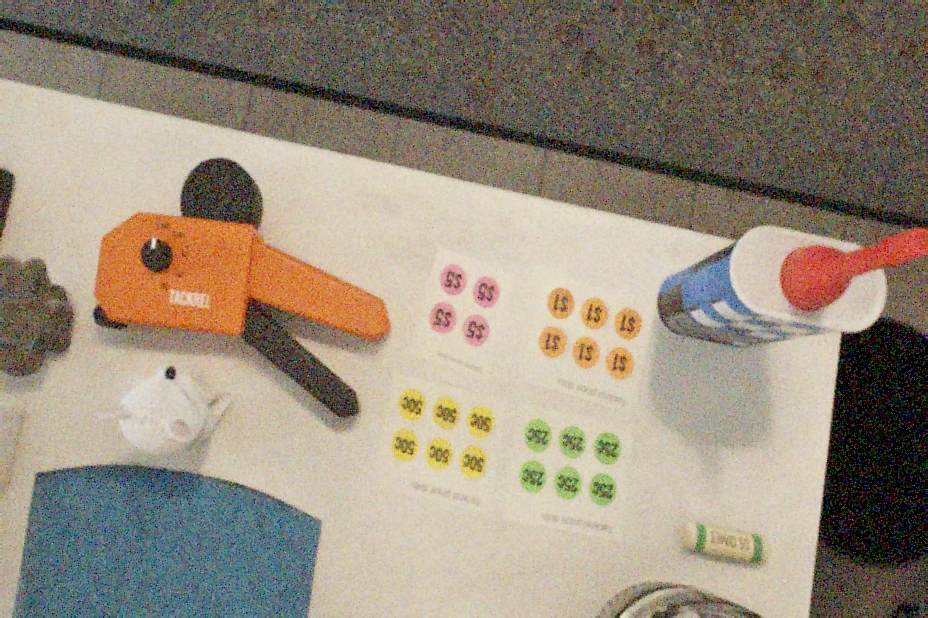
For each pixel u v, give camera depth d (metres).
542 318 0.618
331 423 0.610
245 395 0.612
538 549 0.601
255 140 0.633
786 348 0.617
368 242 0.625
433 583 0.598
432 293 0.619
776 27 1.408
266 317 0.589
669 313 0.589
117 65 1.406
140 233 0.582
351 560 0.600
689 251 0.624
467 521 0.603
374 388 0.613
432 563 0.600
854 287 0.457
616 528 0.601
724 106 1.393
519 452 0.607
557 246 0.625
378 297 0.589
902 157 1.385
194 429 0.533
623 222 0.627
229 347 0.616
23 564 0.593
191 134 0.633
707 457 0.608
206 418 0.559
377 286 0.621
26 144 0.632
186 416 0.527
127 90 1.402
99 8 1.410
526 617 0.596
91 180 0.629
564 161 1.390
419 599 0.597
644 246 0.625
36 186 0.629
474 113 1.391
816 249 0.432
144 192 0.628
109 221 0.626
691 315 0.548
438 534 0.602
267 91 1.402
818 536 1.101
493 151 1.391
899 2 1.413
